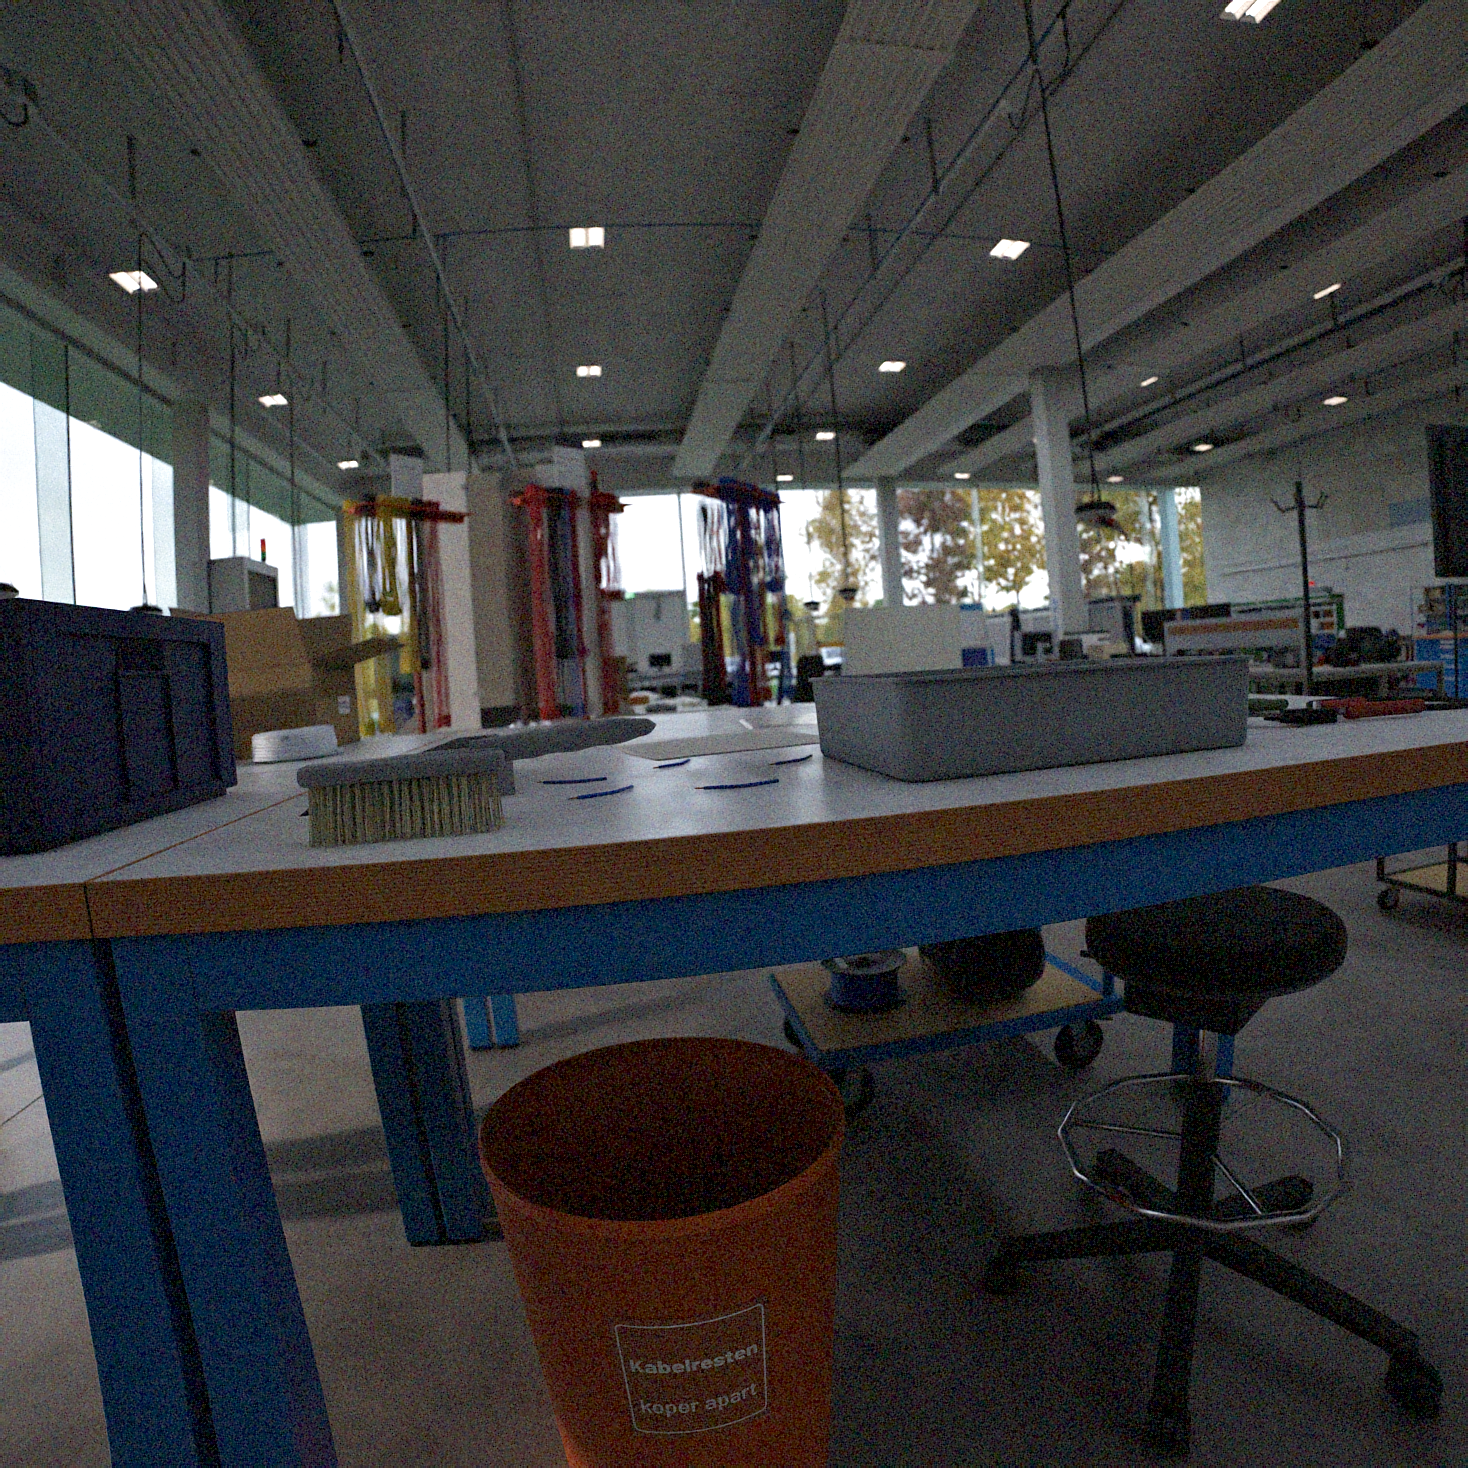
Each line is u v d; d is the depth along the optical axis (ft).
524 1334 3.645
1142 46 21.840
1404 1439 2.700
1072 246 35.477
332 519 73.459
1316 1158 4.368
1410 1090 4.884
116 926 1.644
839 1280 3.970
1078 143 27.071
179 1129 1.709
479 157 26.135
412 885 1.756
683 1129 3.515
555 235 32.553
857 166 24.883
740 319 37.534
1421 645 32.869
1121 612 43.981
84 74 19.645
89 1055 1.665
